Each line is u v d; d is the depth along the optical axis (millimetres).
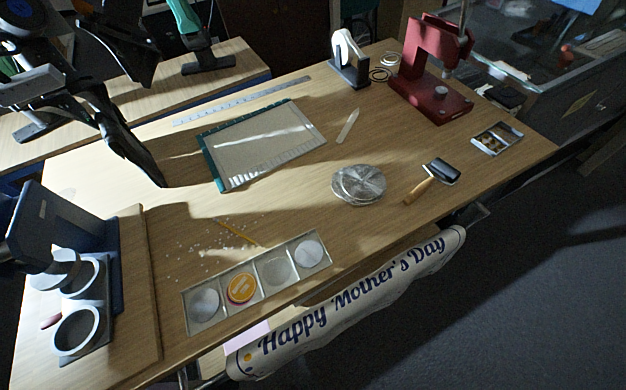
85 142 776
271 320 983
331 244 521
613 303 1218
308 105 780
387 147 661
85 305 423
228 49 1021
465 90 771
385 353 1166
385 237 522
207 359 924
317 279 484
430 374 1112
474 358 1134
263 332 961
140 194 628
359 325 1237
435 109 687
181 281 499
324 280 482
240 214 576
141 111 827
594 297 1238
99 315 415
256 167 643
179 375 469
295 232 542
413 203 563
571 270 1314
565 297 1246
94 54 3013
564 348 1133
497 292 1279
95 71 2786
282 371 1153
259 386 1128
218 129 728
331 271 491
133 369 402
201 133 723
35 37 395
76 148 776
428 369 1123
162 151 708
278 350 489
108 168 685
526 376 1087
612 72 808
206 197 609
